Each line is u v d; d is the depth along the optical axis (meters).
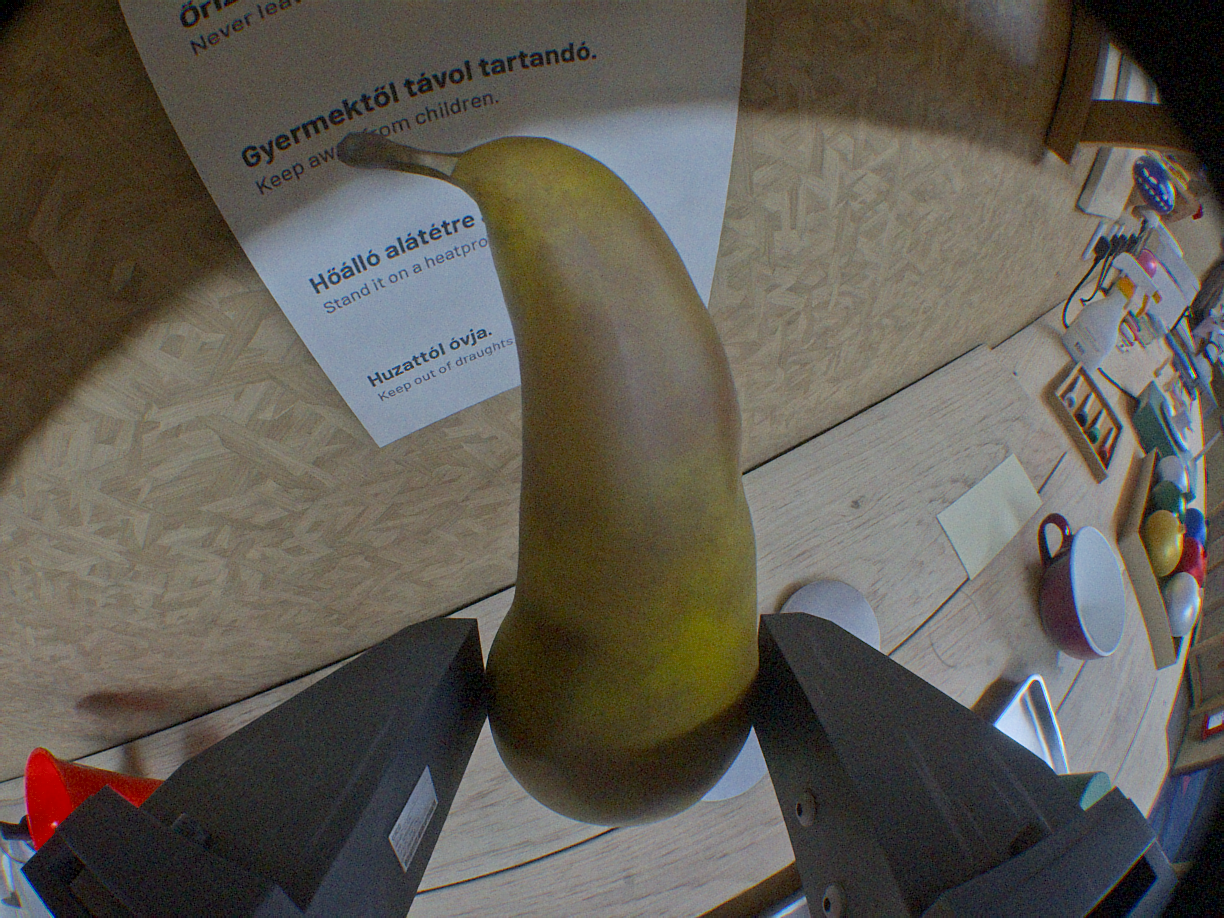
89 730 0.181
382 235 0.070
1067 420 0.296
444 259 0.081
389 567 0.184
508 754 0.078
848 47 0.056
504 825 0.201
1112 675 0.155
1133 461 0.264
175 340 0.066
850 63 0.060
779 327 0.157
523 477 0.060
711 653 0.059
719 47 0.055
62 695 0.133
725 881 0.174
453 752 0.076
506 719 0.076
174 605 0.132
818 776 0.052
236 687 0.224
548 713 0.067
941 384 0.295
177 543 0.110
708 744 0.067
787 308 0.148
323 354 0.086
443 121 0.056
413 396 0.109
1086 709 0.154
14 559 0.068
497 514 0.187
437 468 0.144
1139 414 0.265
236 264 0.062
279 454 0.106
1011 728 0.170
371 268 0.075
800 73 0.064
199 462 0.093
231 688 0.222
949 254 0.155
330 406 0.103
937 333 0.238
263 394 0.089
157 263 0.052
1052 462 0.249
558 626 0.060
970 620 0.213
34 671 0.106
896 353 0.233
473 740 0.088
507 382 0.120
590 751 0.065
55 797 0.104
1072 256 0.250
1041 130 0.074
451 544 0.191
